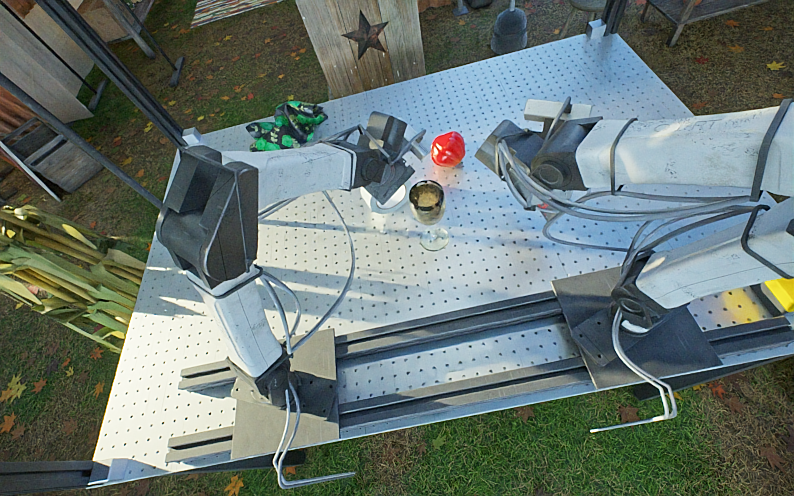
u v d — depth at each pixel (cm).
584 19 260.6
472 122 98.2
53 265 94.8
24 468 55.1
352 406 61.7
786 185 27.3
